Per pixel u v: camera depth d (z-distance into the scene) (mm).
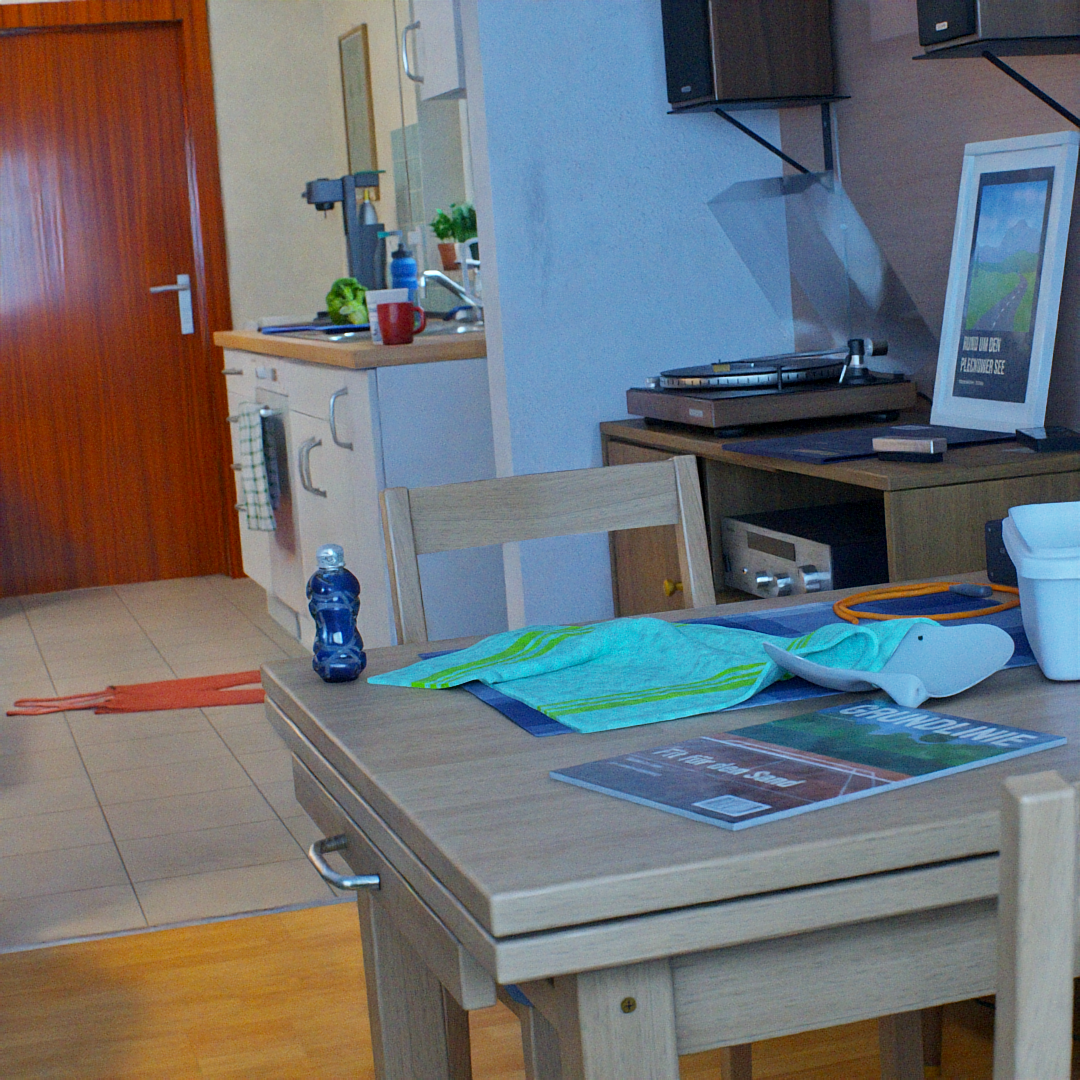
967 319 3311
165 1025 3322
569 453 4002
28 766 5175
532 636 2003
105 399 7997
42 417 7927
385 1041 2018
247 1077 3087
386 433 4923
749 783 1464
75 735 5497
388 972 2013
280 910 3885
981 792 1418
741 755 1544
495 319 3979
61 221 7896
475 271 5835
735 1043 1395
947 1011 3171
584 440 4010
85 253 7933
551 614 4014
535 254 3953
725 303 4079
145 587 8019
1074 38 2795
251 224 8018
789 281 4117
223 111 7953
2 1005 3452
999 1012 1017
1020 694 1698
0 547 7911
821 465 2963
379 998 2013
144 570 8090
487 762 1597
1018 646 1877
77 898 4040
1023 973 992
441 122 6828
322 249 8111
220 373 8011
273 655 6452
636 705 1735
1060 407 3203
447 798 1499
